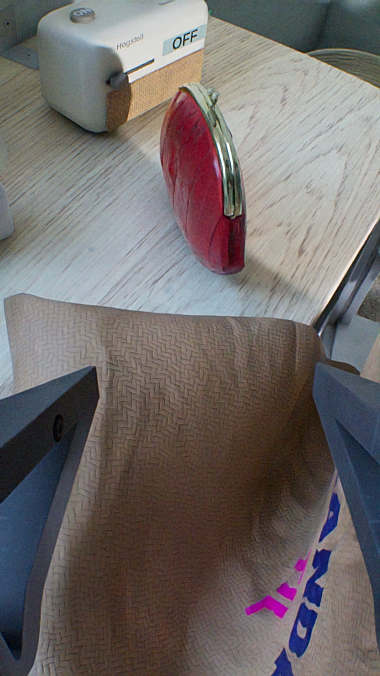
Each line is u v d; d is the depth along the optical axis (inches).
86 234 14.03
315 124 17.90
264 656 8.98
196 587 10.44
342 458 4.90
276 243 14.60
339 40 51.32
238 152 16.53
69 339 9.75
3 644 3.39
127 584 8.78
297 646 8.18
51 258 13.48
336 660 6.74
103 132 16.39
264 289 13.69
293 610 9.30
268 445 12.57
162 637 9.13
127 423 9.49
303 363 12.79
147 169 15.64
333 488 9.71
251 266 14.06
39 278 13.11
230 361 11.28
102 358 9.71
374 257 31.50
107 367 9.66
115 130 16.50
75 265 13.44
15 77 17.71
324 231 15.08
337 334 36.15
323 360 14.21
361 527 4.43
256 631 9.80
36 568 4.07
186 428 10.34
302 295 13.73
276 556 11.80
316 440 15.26
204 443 10.64
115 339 10.07
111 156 15.80
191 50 16.50
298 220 15.19
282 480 13.63
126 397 9.63
